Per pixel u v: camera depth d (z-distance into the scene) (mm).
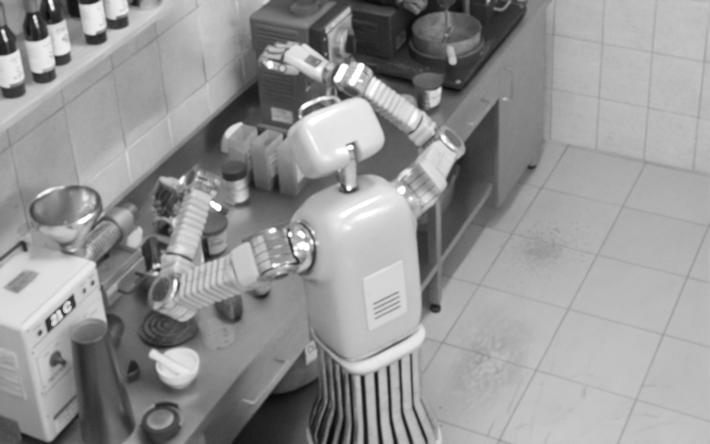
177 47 3543
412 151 3735
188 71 3619
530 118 4798
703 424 3792
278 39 3625
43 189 3109
